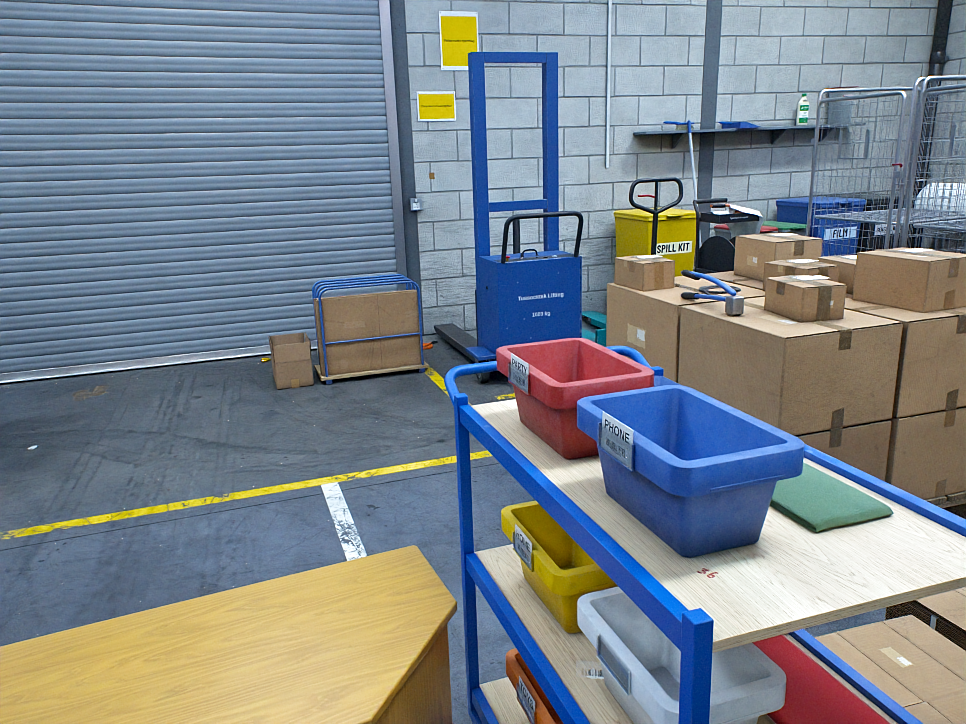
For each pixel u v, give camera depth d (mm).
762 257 3368
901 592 925
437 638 1475
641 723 1175
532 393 1339
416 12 5551
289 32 5258
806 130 6898
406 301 4996
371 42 5447
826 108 6910
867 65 6940
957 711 1440
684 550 1005
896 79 7080
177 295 5434
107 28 4913
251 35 5188
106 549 2947
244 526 3083
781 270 3061
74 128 4986
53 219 5072
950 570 968
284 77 5316
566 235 6375
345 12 5344
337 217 5664
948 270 2674
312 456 3771
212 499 3337
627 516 1128
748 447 1066
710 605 907
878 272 2823
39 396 4905
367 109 5550
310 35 5306
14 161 4925
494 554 1721
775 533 1068
